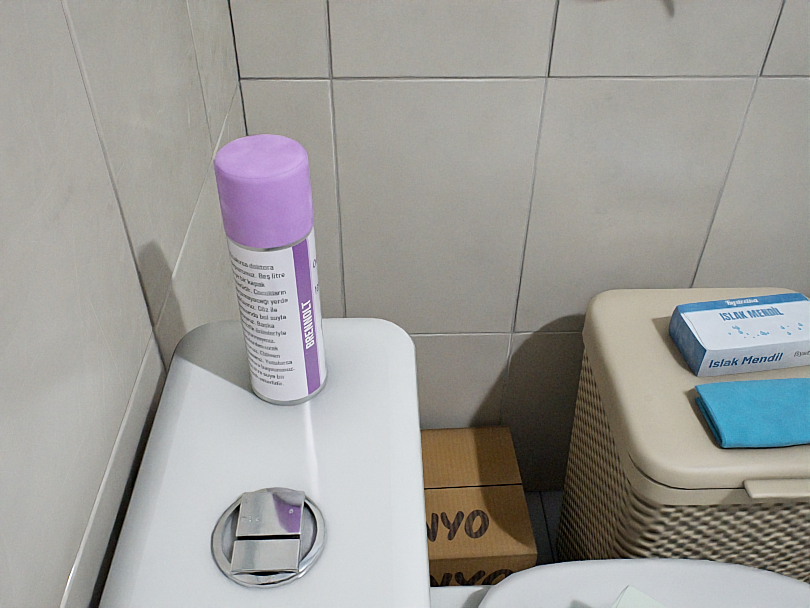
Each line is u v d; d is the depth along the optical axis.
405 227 1.001
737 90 0.892
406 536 0.415
